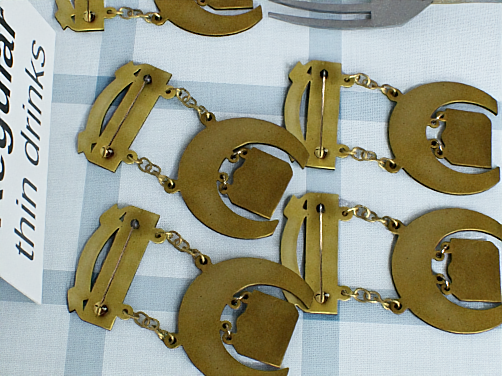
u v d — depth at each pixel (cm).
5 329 38.9
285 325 39.0
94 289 39.5
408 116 43.0
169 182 41.3
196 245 40.6
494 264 40.5
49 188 41.3
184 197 41.0
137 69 43.3
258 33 44.6
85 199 41.2
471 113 43.1
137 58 43.8
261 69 43.9
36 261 39.6
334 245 40.6
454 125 42.9
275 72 43.8
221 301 39.4
